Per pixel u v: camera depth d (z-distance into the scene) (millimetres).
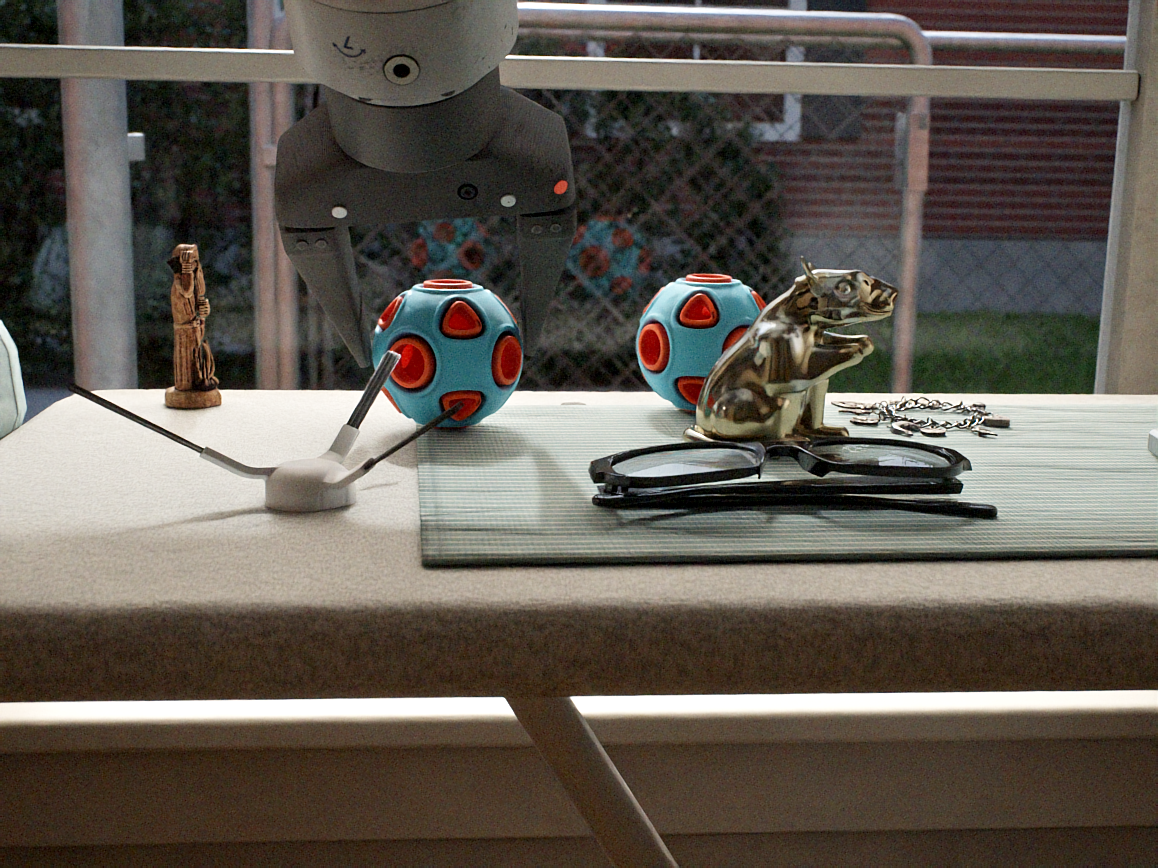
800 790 889
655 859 586
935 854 921
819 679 426
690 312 676
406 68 491
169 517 502
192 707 834
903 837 917
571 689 422
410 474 571
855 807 894
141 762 854
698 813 887
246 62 871
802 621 423
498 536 480
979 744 892
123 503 519
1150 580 452
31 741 815
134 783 856
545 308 618
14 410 686
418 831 876
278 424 662
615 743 843
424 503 519
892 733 854
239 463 517
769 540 481
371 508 519
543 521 500
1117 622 430
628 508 520
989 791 899
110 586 426
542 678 419
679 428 662
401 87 492
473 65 496
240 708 834
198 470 571
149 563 449
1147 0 907
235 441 625
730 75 893
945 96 909
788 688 427
